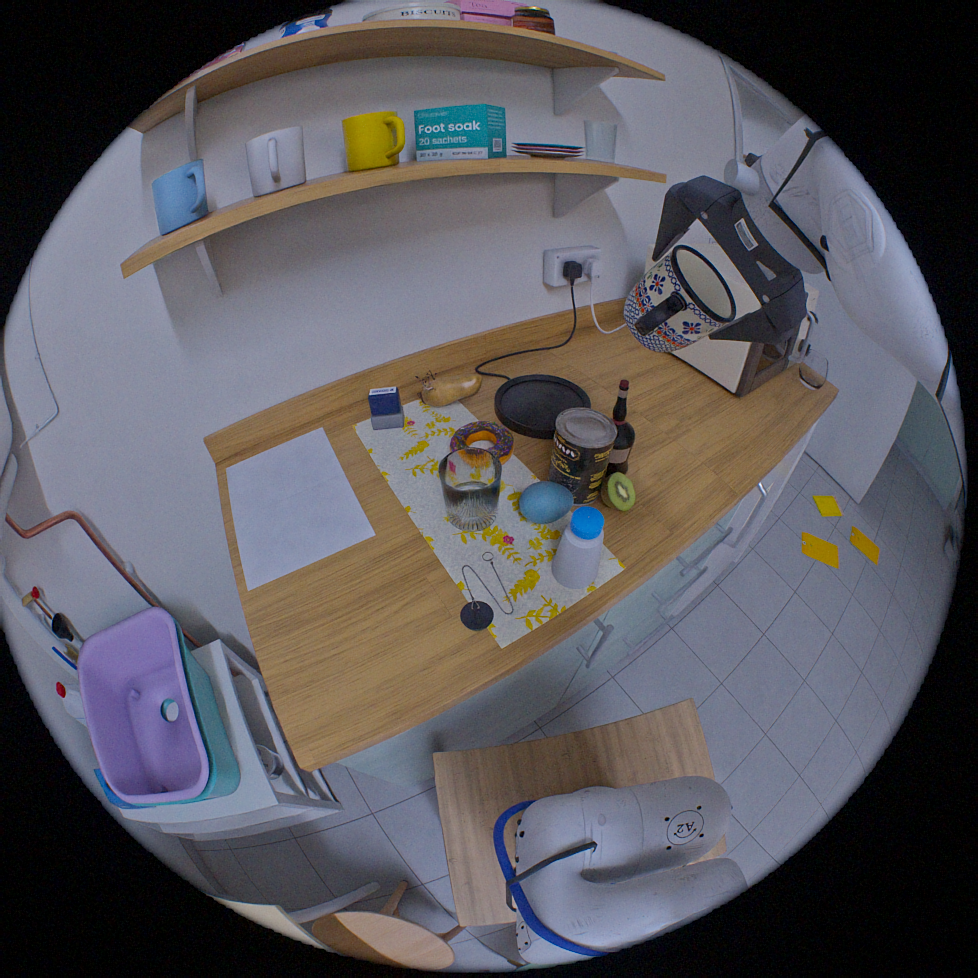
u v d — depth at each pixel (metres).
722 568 1.382
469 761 0.497
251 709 0.957
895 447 2.038
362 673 0.462
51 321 0.358
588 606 0.517
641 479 0.668
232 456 0.747
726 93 0.669
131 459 0.623
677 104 0.684
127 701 0.685
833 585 1.380
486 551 0.580
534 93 0.569
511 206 0.744
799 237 0.132
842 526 1.603
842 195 0.064
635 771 0.463
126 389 0.547
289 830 0.879
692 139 0.793
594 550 0.484
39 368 0.382
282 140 0.350
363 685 0.451
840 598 1.325
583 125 0.665
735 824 0.782
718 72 0.577
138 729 0.645
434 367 0.893
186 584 0.867
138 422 0.596
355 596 0.538
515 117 0.599
